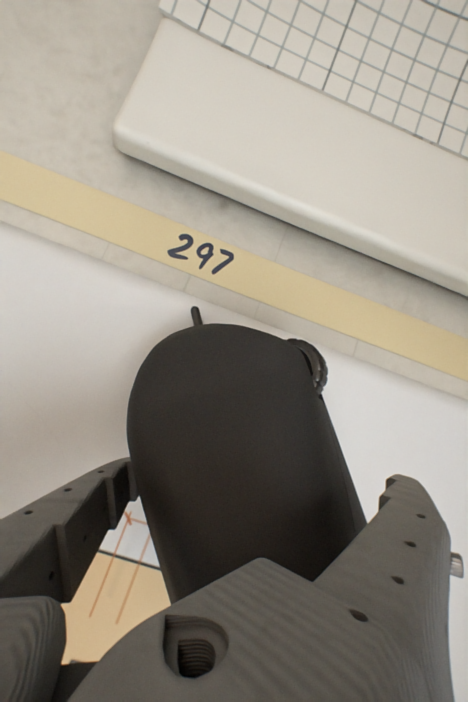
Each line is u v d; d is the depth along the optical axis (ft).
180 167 0.458
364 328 0.517
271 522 0.249
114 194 0.486
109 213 0.480
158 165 0.469
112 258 0.473
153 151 0.447
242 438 0.277
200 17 0.467
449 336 0.537
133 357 0.458
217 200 0.509
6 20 0.495
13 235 0.455
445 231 0.488
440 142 0.502
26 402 0.430
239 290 0.494
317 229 0.486
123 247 0.477
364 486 0.484
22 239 0.457
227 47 0.471
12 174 0.466
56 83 0.495
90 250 0.470
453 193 0.499
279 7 0.488
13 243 0.454
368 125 0.492
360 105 0.489
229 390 0.305
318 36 0.493
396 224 0.477
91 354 0.450
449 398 0.523
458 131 0.509
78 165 0.483
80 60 0.505
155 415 0.291
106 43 0.515
